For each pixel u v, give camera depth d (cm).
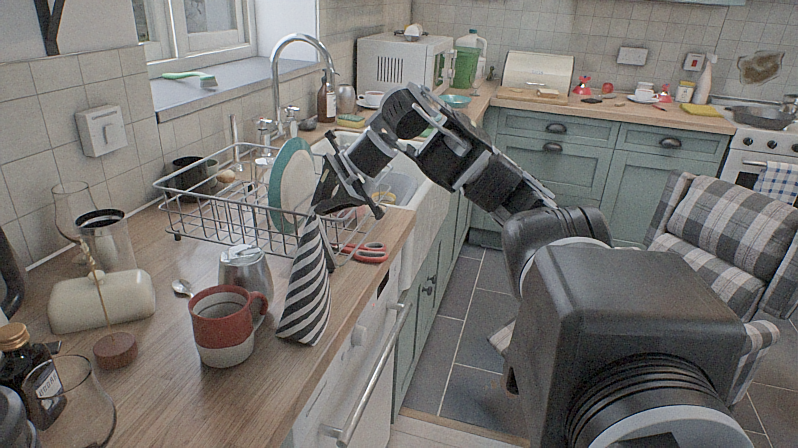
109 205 103.4
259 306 76.2
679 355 30.1
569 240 43.8
